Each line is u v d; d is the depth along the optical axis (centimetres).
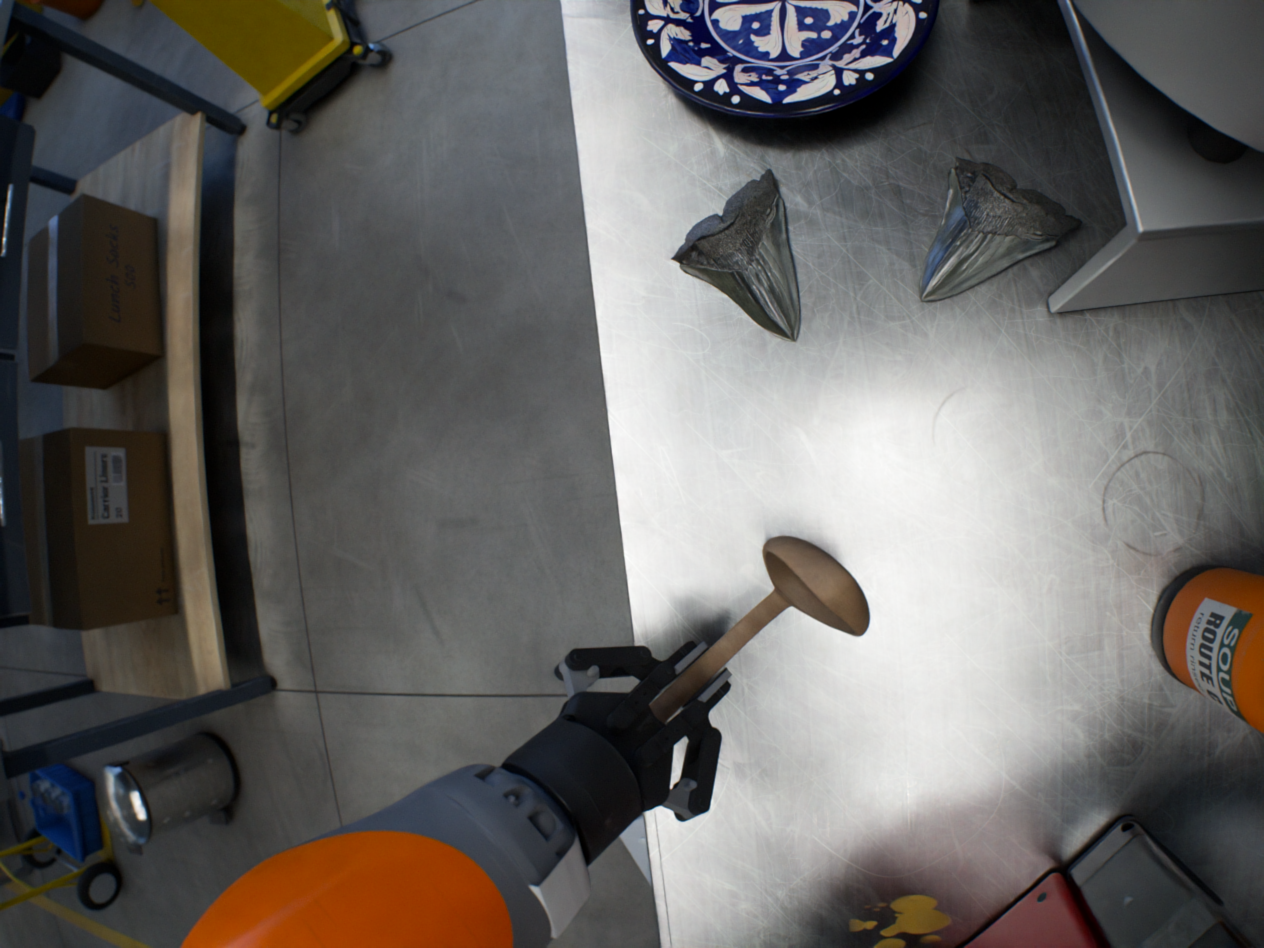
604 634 150.5
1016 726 45.6
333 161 174.2
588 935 152.2
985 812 46.1
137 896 208.8
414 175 165.7
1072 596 44.5
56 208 221.4
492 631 158.7
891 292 48.4
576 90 55.8
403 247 166.4
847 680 49.4
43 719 224.5
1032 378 45.3
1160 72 22.5
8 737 236.6
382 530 167.9
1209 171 26.5
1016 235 44.4
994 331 46.1
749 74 48.6
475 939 25.4
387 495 167.4
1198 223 26.8
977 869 46.1
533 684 155.7
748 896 51.5
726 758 52.1
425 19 165.9
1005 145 45.4
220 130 189.7
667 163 53.4
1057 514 44.9
